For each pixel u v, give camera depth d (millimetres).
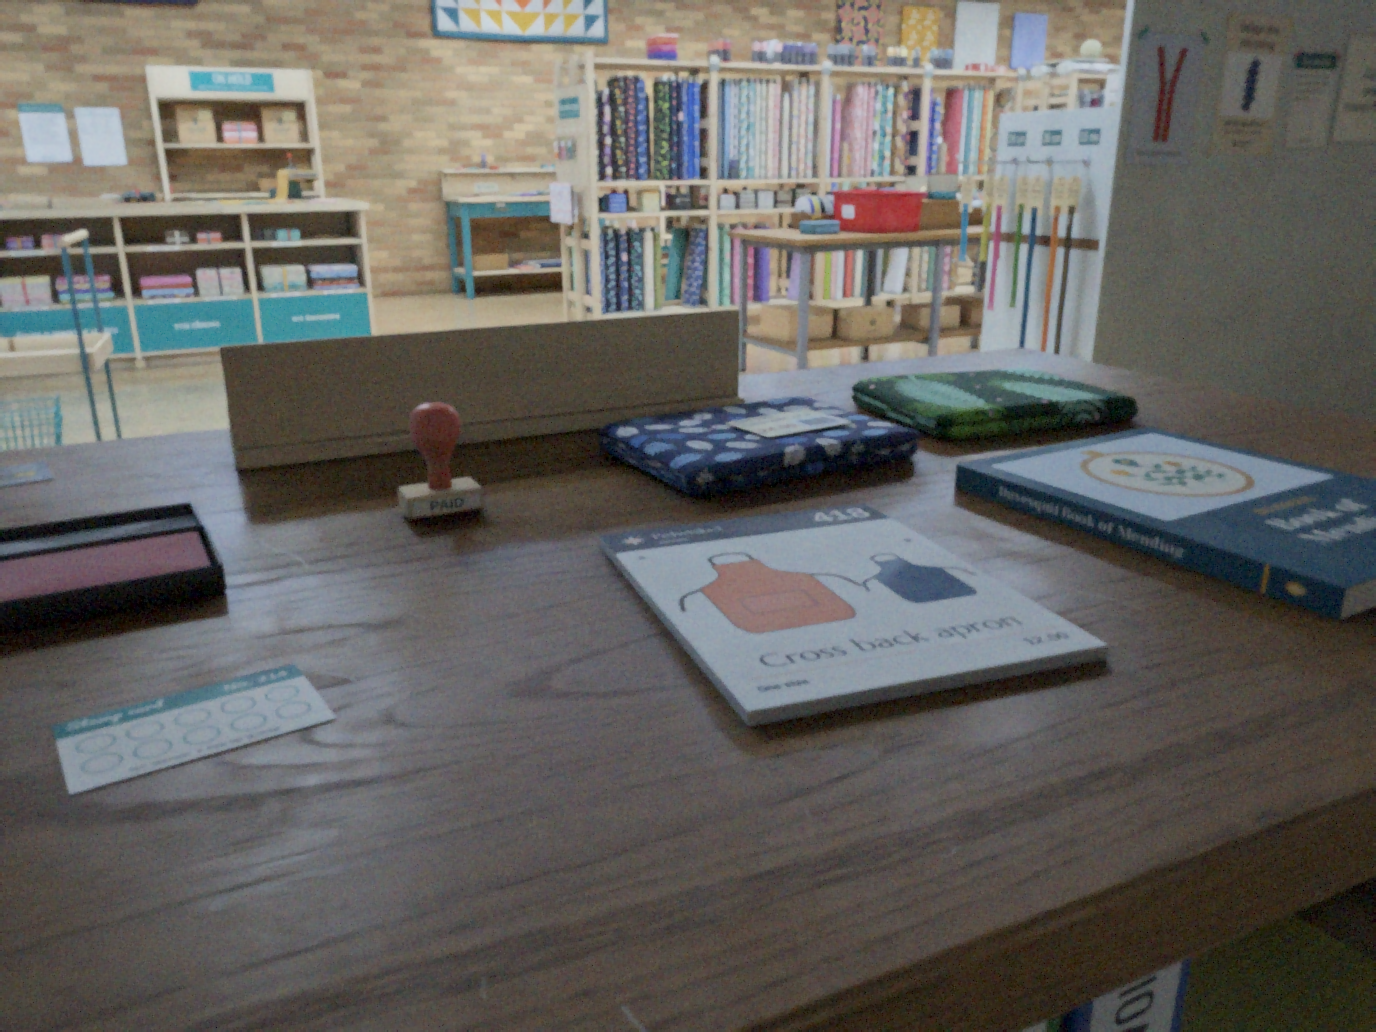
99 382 5918
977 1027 296
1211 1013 739
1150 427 769
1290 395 3994
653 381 862
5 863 323
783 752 381
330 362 749
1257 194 3616
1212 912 332
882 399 864
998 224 3522
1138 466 672
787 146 7526
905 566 535
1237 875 332
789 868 318
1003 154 3733
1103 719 402
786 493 676
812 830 336
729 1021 262
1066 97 8290
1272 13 3413
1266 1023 730
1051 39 11947
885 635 457
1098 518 591
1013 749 382
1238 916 339
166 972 279
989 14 11469
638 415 853
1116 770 368
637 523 622
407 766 374
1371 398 4215
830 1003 269
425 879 315
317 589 529
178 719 405
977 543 586
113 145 8389
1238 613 494
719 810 347
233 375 724
